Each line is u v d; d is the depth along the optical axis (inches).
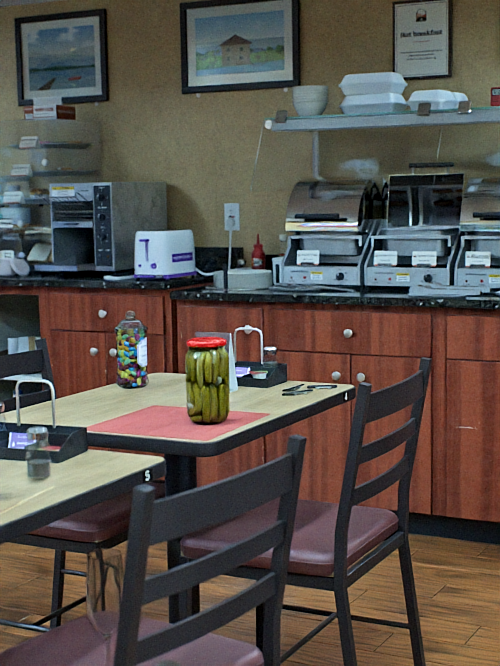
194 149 205.09
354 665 98.41
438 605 140.52
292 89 179.00
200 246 206.75
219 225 204.52
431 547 162.98
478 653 125.98
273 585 77.00
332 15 190.53
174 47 204.61
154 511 64.39
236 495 69.75
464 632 131.93
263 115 198.23
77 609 141.55
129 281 183.83
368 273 174.59
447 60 182.12
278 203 198.81
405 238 173.26
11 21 219.94
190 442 94.57
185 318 178.90
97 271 203.18
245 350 174.74
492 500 159.77
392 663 123.77
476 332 158.12
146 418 104.34
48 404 112.45
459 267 169.20
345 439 168.86
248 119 199.61
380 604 141.22
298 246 185.39
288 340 171.26
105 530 109.63
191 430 98.76
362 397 95.09
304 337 170.02
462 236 169.17
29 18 216.93
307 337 169.80
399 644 128.84
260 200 200.31
